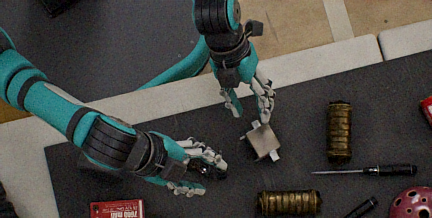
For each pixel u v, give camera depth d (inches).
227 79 80.91
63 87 109.10
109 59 109.70
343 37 120.59
